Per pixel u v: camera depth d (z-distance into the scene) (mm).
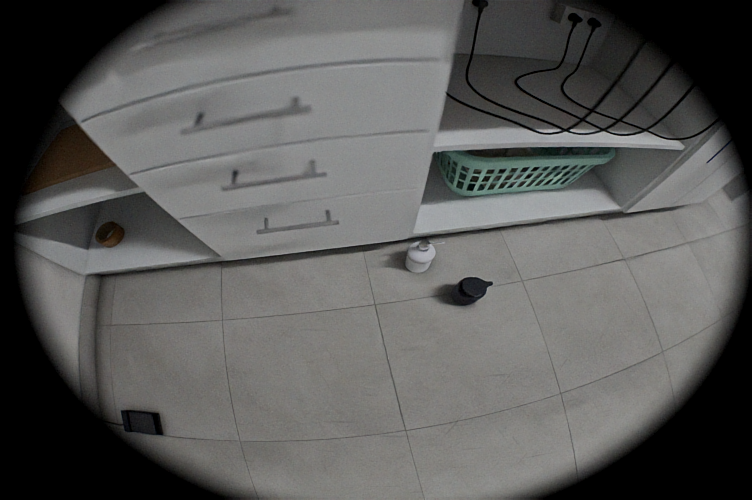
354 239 825
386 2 246
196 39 244
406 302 897
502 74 738
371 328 853
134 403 669
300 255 976
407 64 338
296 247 817
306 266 956
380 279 936
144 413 643
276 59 300
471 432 680
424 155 529
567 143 583
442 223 911
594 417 675
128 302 860
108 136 334
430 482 593
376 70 342
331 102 384
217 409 696
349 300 898
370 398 741
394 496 566
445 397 742
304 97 367
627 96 746
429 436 678
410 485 588
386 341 832
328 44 293
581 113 650
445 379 771
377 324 860
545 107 650
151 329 816
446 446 659
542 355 801
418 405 730
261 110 373
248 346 811
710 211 1126
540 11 642
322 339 832
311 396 739
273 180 470
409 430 689
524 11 647
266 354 800
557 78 756
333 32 278
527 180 904
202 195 527
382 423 700
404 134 470
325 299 898
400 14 264
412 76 359
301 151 470
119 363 738
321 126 425
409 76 358
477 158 741
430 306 891
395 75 354
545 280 935
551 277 940
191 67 278
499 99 655
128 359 750
